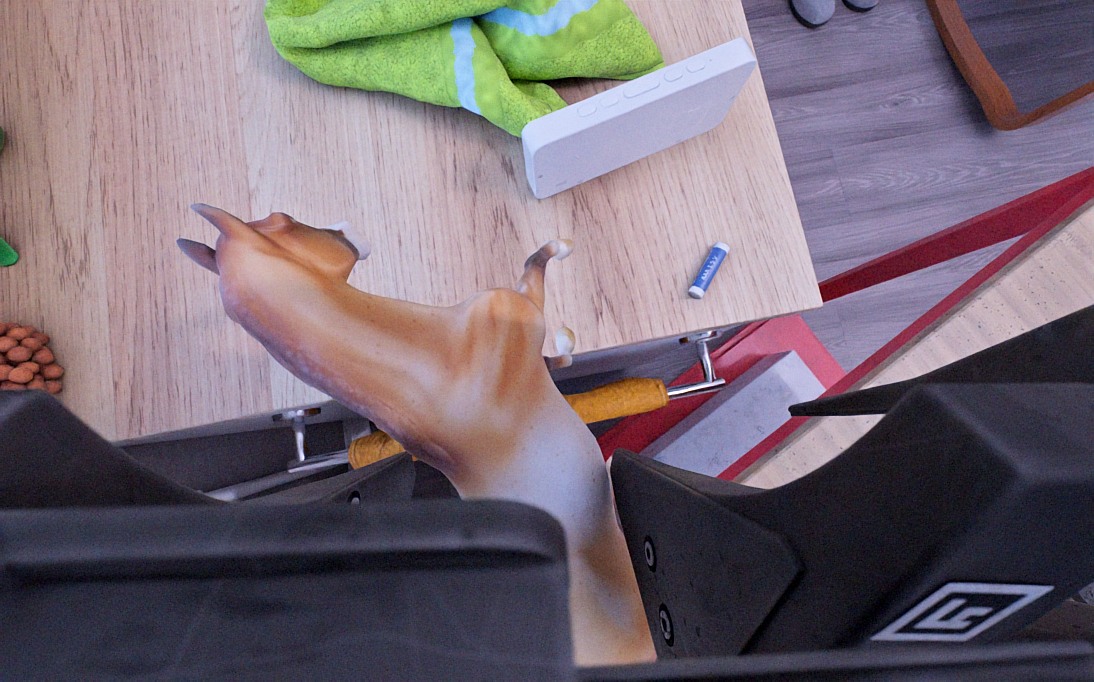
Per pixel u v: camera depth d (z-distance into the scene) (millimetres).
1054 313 320
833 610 52
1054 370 73
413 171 340
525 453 133
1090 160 1134
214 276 330
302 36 308
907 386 96
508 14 309
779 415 809
